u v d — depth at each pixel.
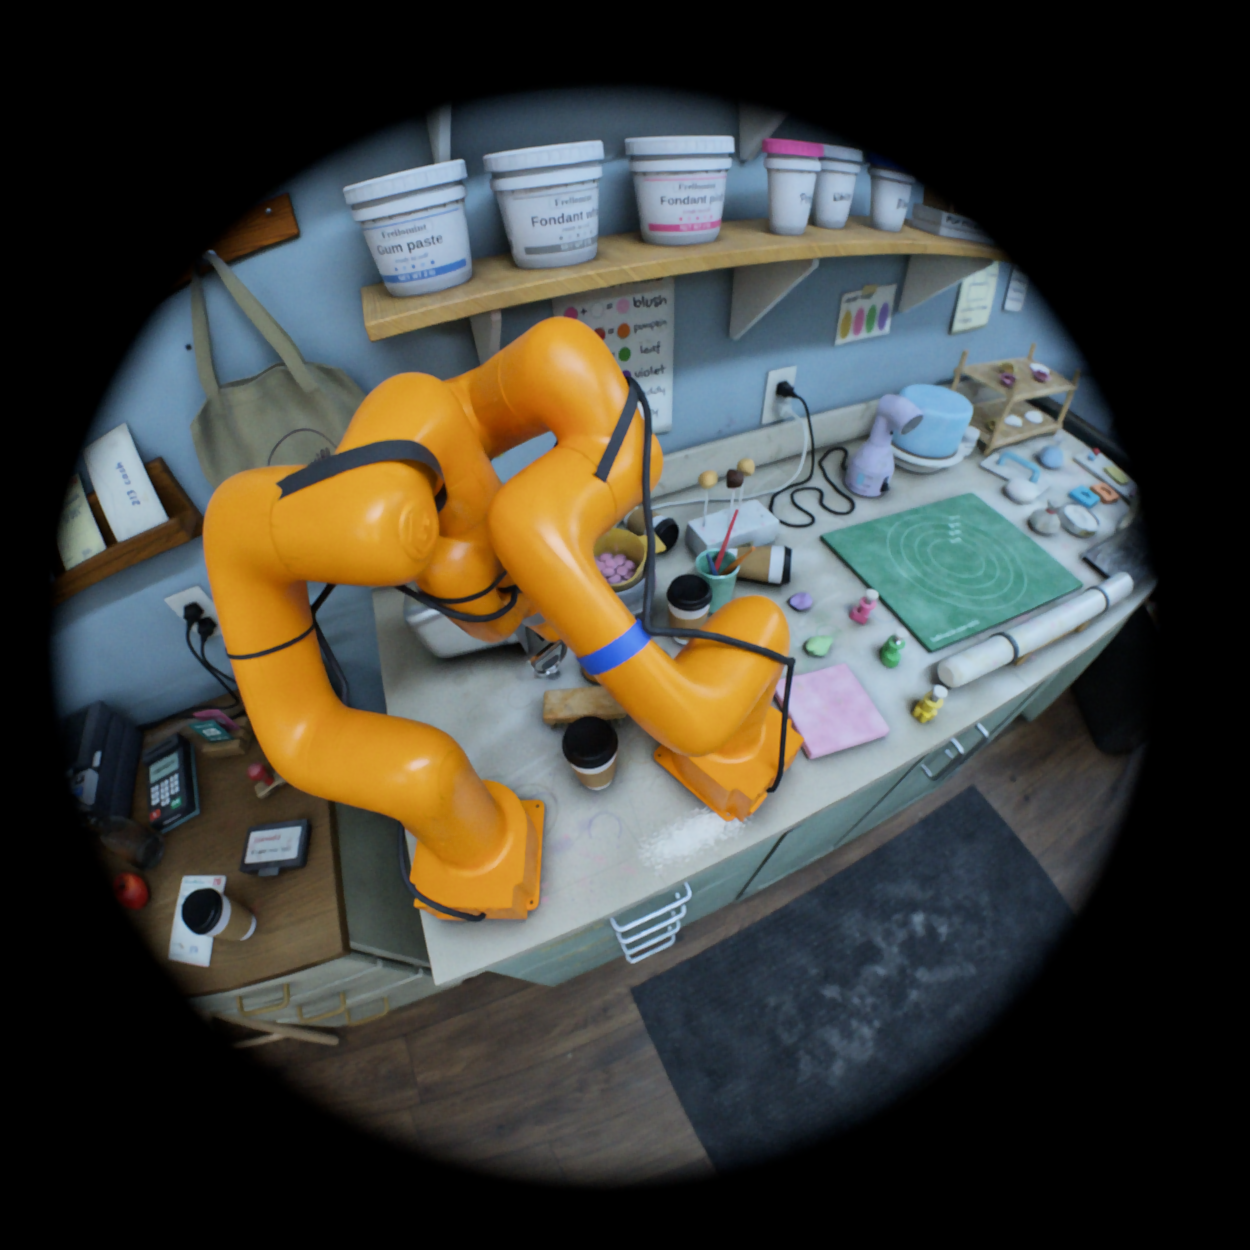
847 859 1.326
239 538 0.291
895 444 1.005
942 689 0.604
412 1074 1.061
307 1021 0.782
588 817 0.600
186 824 0.746
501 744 0.676
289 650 0.363
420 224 0.441
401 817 0.373
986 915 1.170
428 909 0.492
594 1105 1.006
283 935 0.630
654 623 0.796
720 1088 1.005
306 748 0.370
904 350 1.004
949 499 0.935
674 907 0.622
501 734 0.686
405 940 0.877
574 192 0.462
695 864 0.554
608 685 0.379
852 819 0.984
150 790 0.747
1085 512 0.867
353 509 0.271
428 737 0.375
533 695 0.724
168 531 0.618
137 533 0.615
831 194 0.592
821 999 1.107
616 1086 1.031
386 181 0.397
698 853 0.562
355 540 0.274
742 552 0.812
